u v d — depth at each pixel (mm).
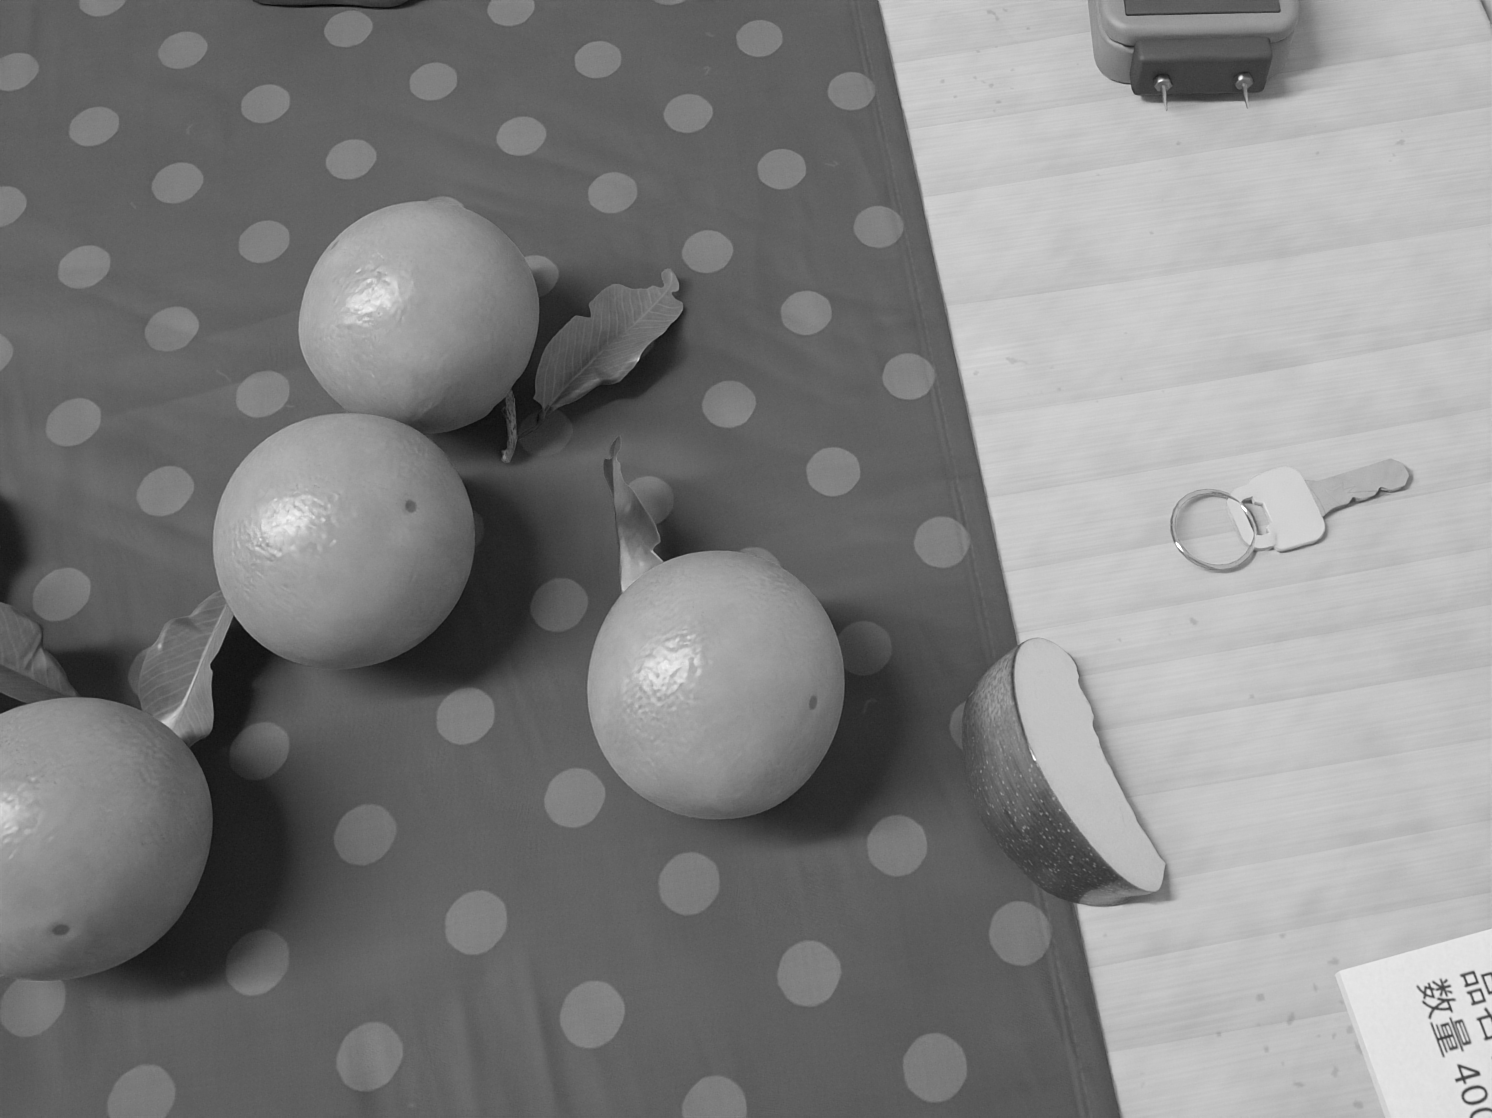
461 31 558
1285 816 438
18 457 481
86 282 509
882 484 481
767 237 521
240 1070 404
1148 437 491
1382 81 556
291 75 548
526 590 464
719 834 432
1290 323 510
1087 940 422
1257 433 492
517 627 458
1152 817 437
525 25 560
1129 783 442
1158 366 502
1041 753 416
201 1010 410
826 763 442
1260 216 529
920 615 462
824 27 561
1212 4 535
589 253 517
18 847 369
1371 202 532
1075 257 520
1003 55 558
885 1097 403
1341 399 498
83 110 540
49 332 501
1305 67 558
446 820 433
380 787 437
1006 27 564
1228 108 549
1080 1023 412
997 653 457
